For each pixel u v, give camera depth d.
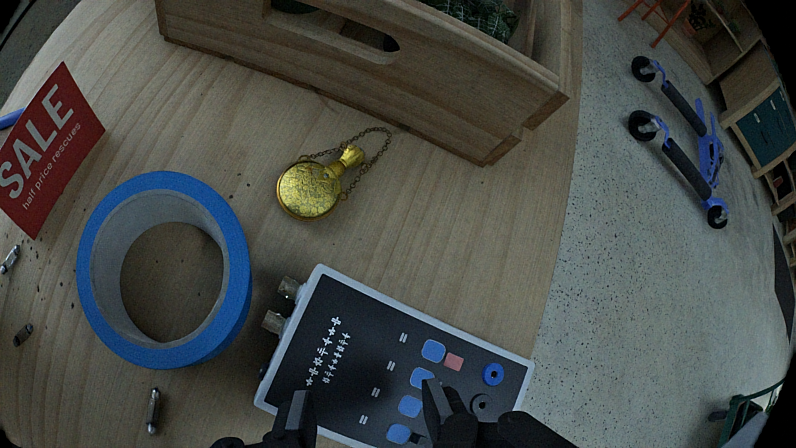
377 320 0.218
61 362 0.190
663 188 1.279
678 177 1.341
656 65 1.312
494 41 0.206
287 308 0.247
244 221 0.254
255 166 0.266
